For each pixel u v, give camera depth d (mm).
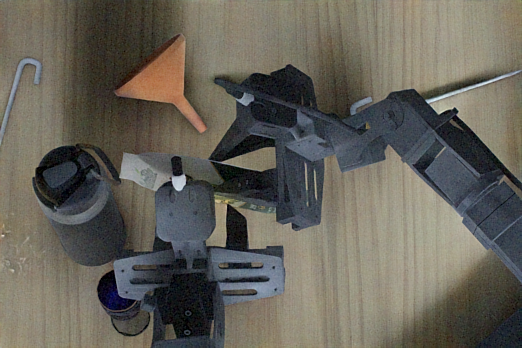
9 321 1537
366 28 1652
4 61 1640
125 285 1152
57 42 1647
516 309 1539
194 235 1068
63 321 1537
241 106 1106
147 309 1074
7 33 1652
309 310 1540
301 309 1541
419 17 1656
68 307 1542
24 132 1610
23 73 1635
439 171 1110
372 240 1566
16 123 1614
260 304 1543
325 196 1583
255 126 1104
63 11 1661
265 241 1566
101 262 1528
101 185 1350
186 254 1081
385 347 1526
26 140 1607
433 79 1630
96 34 1650
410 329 1533
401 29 1651
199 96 1624
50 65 1638
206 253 1098
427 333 1531
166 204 1067
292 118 1109
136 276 1145
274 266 1132
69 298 1545
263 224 1573
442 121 1116
